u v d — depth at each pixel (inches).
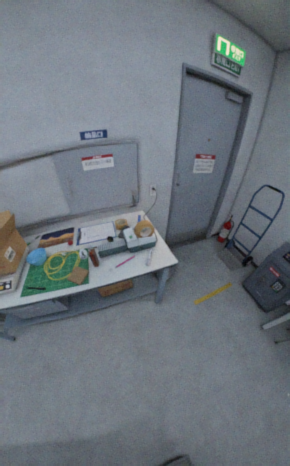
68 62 17.41
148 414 25.48
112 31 15.09
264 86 31.06
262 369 31.26
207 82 30.06
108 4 10.29
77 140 30.41
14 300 22.75
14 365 30.75
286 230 46.78
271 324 38.05
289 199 42.63
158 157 41.83
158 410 26.31
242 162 54.56
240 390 27.89
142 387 31.46
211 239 85.66
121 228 41.38
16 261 26.43
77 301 47.83
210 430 20.68
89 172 36.56
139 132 34.59
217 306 51.99
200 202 66.48
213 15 13.99
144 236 34.36
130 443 19.23
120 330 45.68
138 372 34.95
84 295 49.99
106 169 37.86
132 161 38.99
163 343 42.21
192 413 25.01
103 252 32.25
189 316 49.59
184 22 15.52
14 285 24.26
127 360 37.78
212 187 62.46
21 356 33.70
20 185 31.18
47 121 24.46
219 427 20.90
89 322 47.27
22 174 29.69
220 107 36.92
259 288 48.20
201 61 23.69
